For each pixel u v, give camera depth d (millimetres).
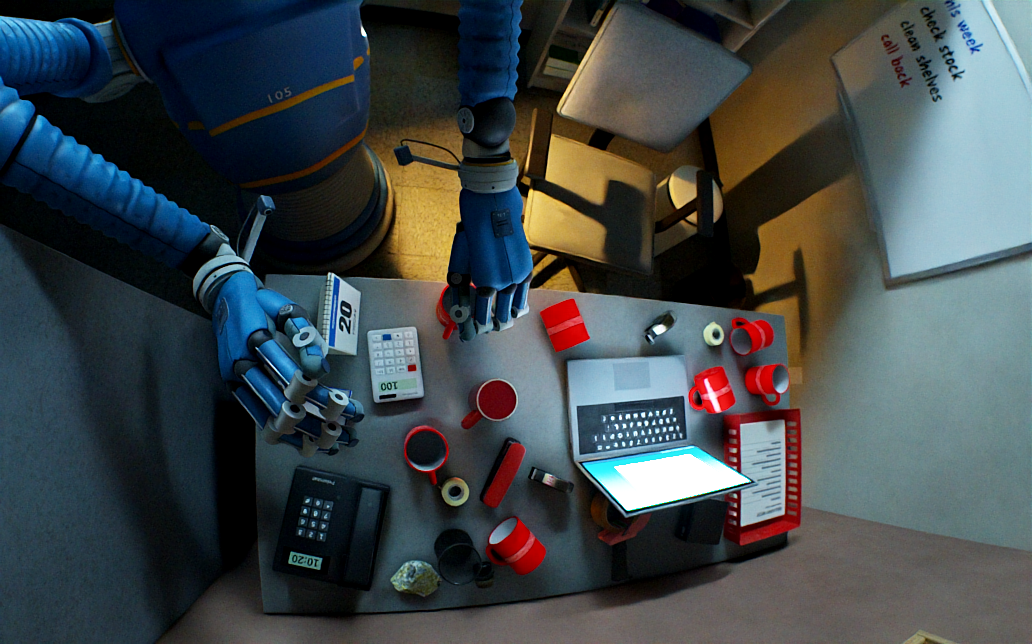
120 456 493
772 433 1027
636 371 930
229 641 574
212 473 824
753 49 1590
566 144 1270
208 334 810
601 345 930
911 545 861
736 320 1036
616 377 915
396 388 784
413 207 1586
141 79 516
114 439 481
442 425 819
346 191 1170
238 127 726
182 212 450
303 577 655
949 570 671
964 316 863
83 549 386
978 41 669
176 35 494
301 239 1225
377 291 810
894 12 900
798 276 1490
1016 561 599
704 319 1020
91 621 372
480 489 826
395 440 792
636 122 1141
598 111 1121
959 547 768
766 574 867
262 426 421
